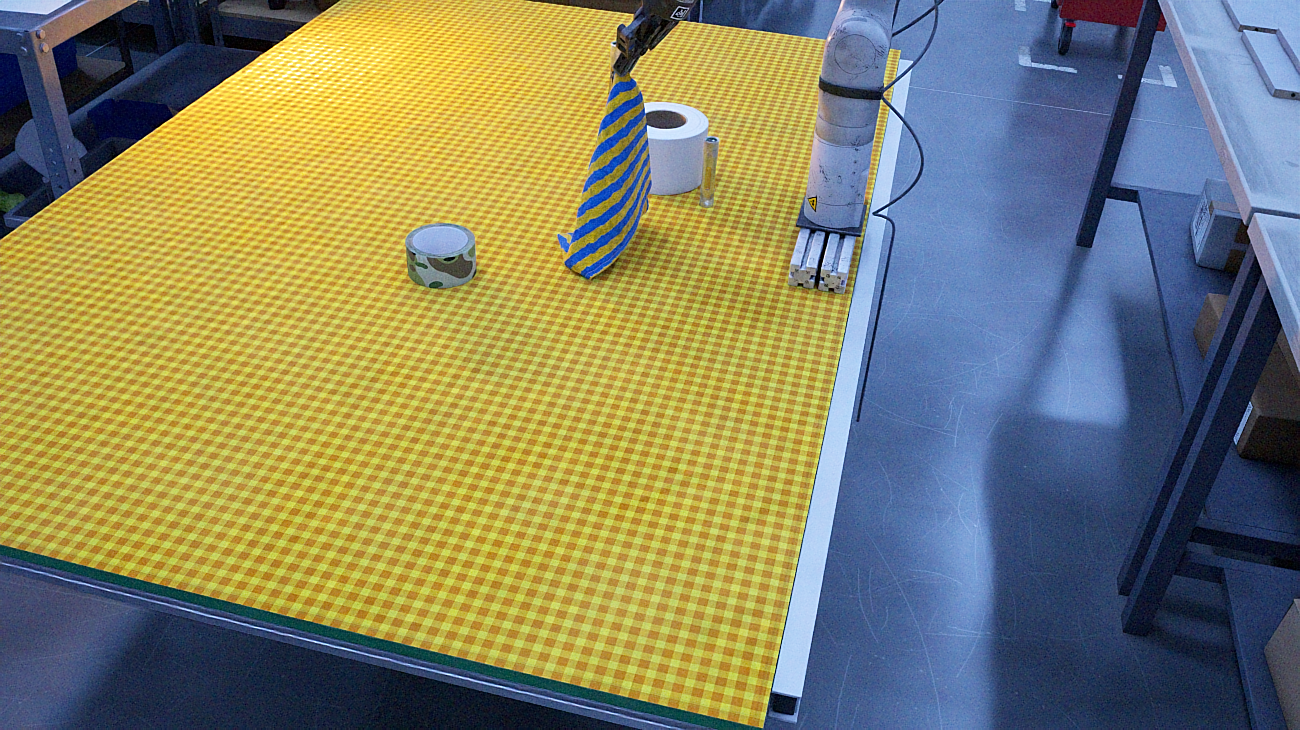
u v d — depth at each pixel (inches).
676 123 80.37
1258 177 72.04
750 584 50.34
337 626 47.36
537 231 74.17
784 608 49.30
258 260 69.88
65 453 55.04
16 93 136.42
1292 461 90.04
